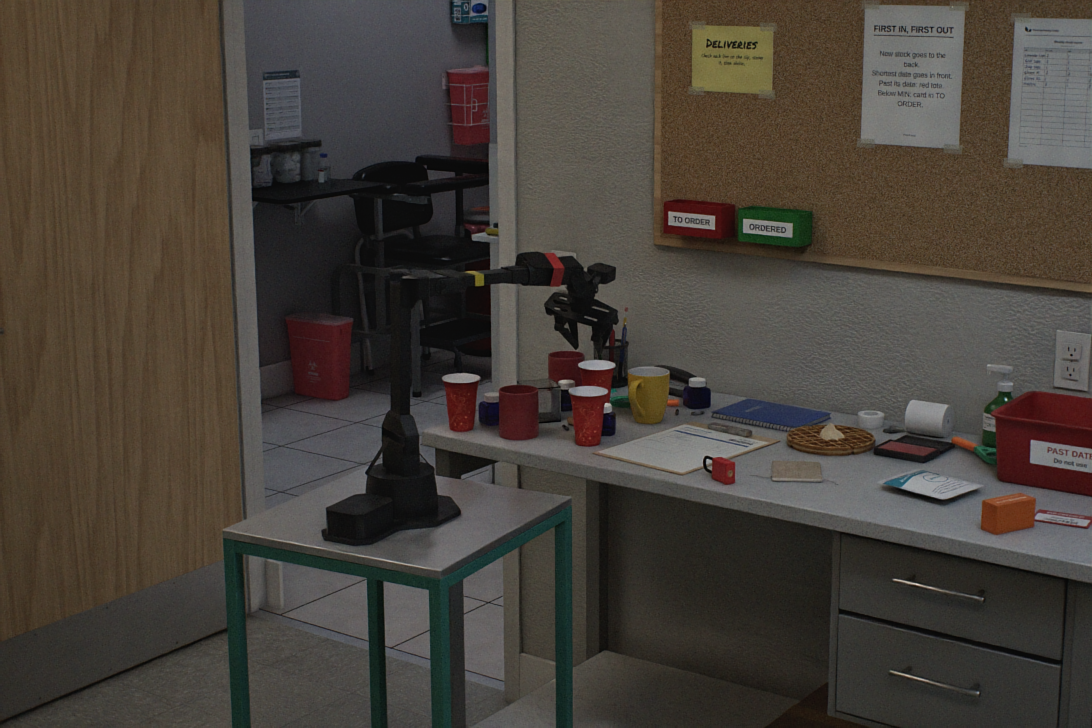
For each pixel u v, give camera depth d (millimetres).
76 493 4521
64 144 4353
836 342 3804
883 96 3617
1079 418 3415
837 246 3743
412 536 3163
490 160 6150
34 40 4243
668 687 4048
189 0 4617
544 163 4177
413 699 4563
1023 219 3490
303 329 7583
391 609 5186
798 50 3713
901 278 3686
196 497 4861
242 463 5062
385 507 3171
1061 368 3511
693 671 4191
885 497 3231
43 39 4264
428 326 8352
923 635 3113
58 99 4322
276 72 7451
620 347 4025
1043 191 3456
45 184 4322
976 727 3084
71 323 4440
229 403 4917
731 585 4081
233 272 4940
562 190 4160
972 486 3243
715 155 3879
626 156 4036
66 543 4515
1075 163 3407
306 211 7701
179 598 4856
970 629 3056
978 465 3428
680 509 4127
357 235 7983
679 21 3871
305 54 7575
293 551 3139
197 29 4652
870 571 3152
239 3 4835
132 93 4504
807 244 3761
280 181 7433
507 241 4270
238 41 4850
